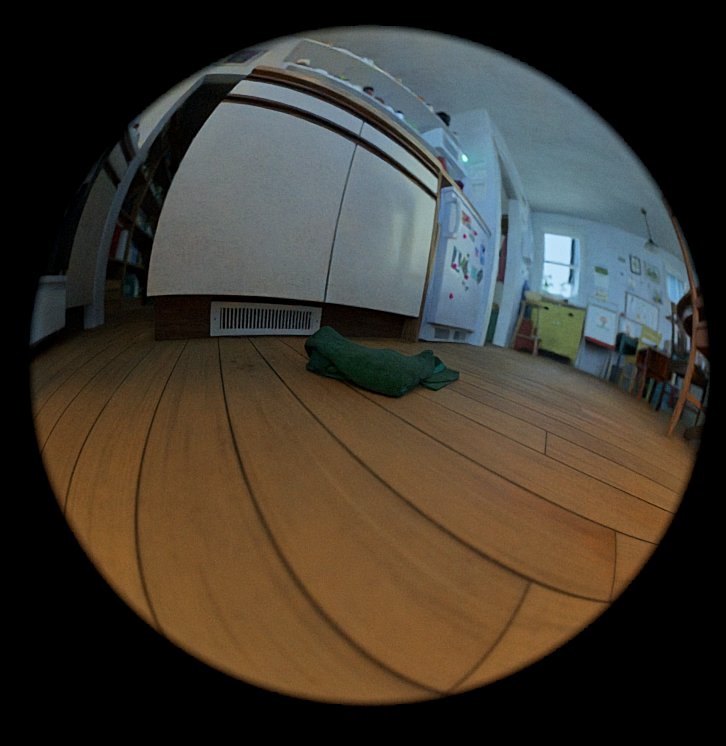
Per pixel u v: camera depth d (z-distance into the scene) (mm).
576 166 700
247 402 195
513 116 583
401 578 62
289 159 318
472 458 163
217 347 363
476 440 193
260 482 106
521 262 2055
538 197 1830
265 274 415
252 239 362
